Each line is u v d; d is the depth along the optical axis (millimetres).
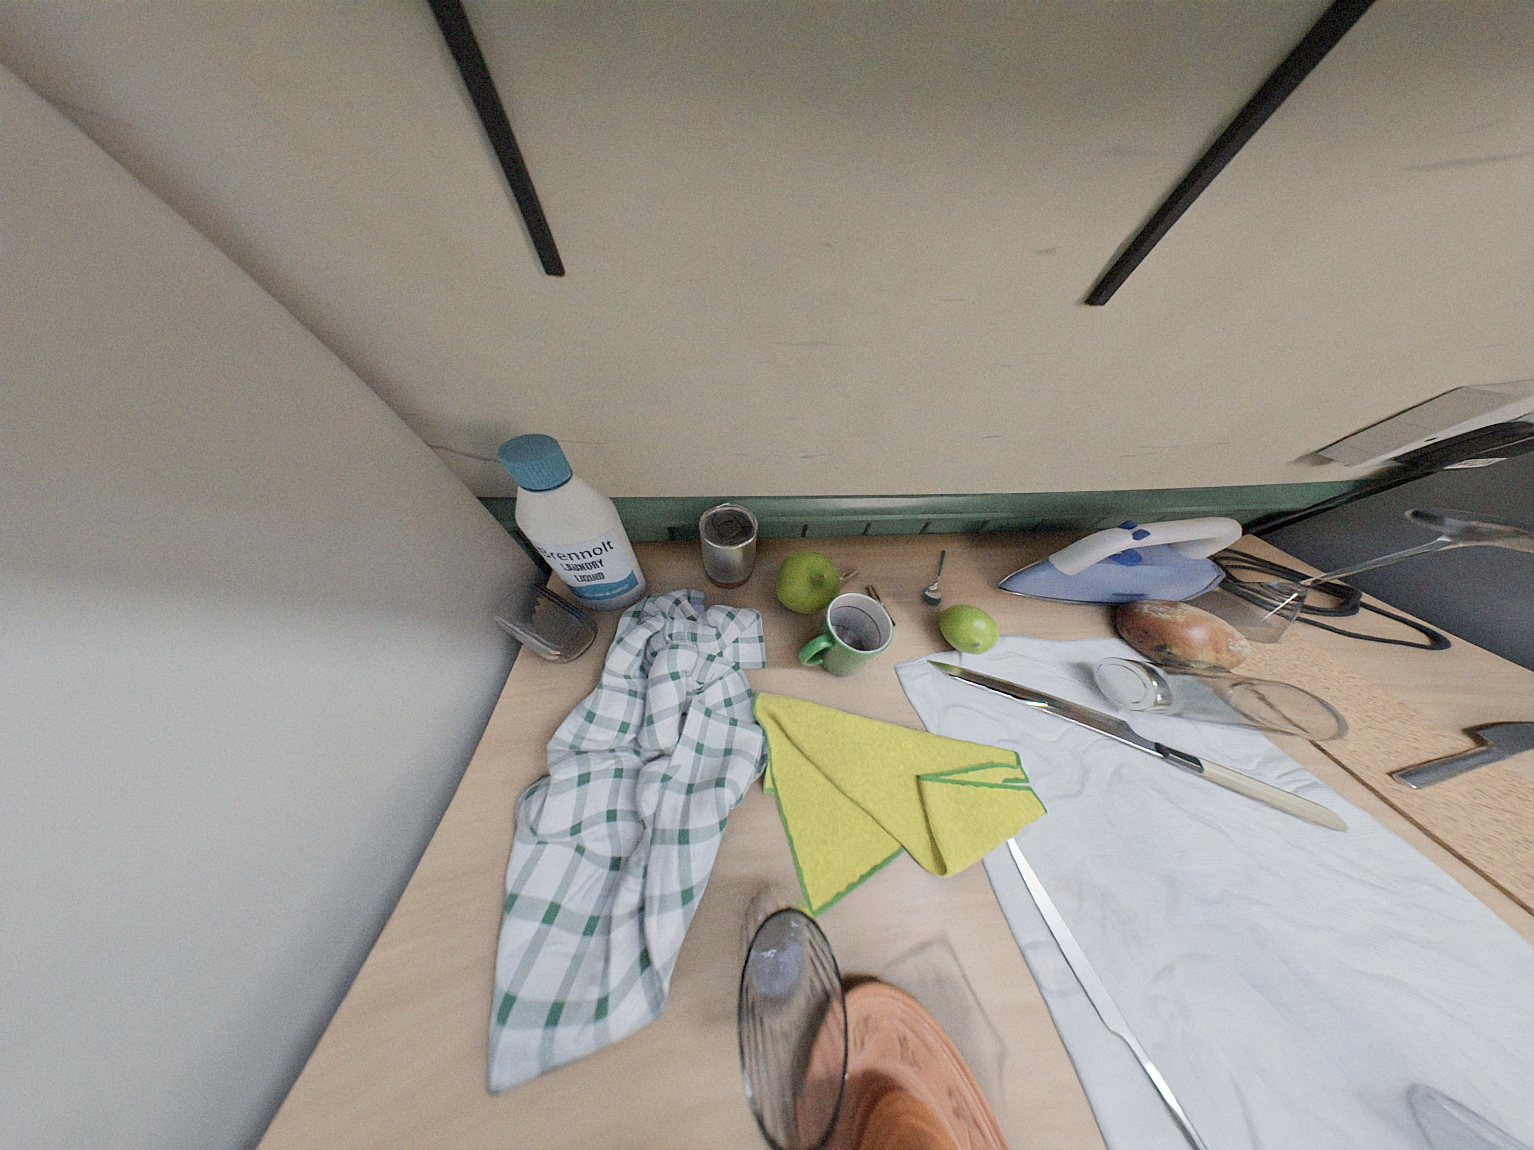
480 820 315
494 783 330
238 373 239
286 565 249
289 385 257
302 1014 285
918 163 248
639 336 309
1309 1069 294
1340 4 242
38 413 192
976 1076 262
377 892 315
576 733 315
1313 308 377
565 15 202
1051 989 288
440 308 286
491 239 257
